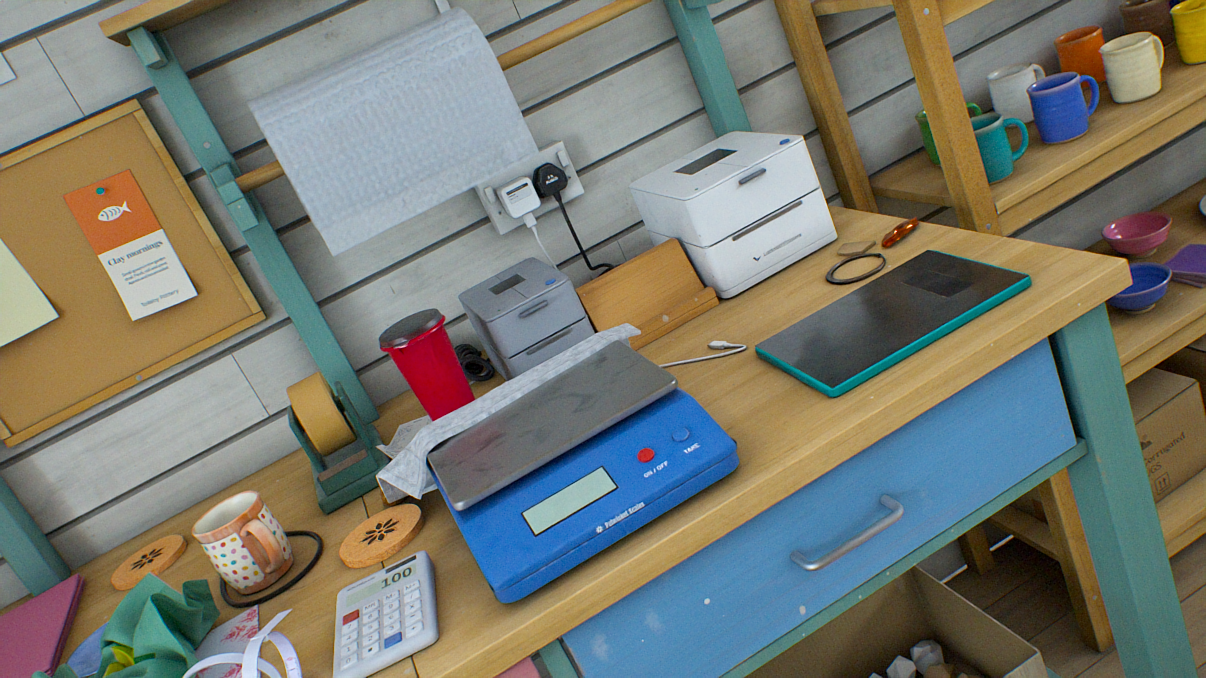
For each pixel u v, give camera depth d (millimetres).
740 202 1317
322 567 1131
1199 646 1660
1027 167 1510
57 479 1417
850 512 1001
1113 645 1731
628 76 1571
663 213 1399
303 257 1464
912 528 1033
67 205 1334
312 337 1432
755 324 1245
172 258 1393
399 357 1195
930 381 966
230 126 1392
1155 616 1183
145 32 1154
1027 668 1352
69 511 1432
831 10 1563
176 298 1393
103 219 1352
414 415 1445
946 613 1583
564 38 1381
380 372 1541
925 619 1665
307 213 1452
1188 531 1744
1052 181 1463
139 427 1439
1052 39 1829
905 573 1628
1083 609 1701
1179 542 1742
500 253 1564
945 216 1835
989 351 983
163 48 1287
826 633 1599
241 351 1464
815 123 1701
